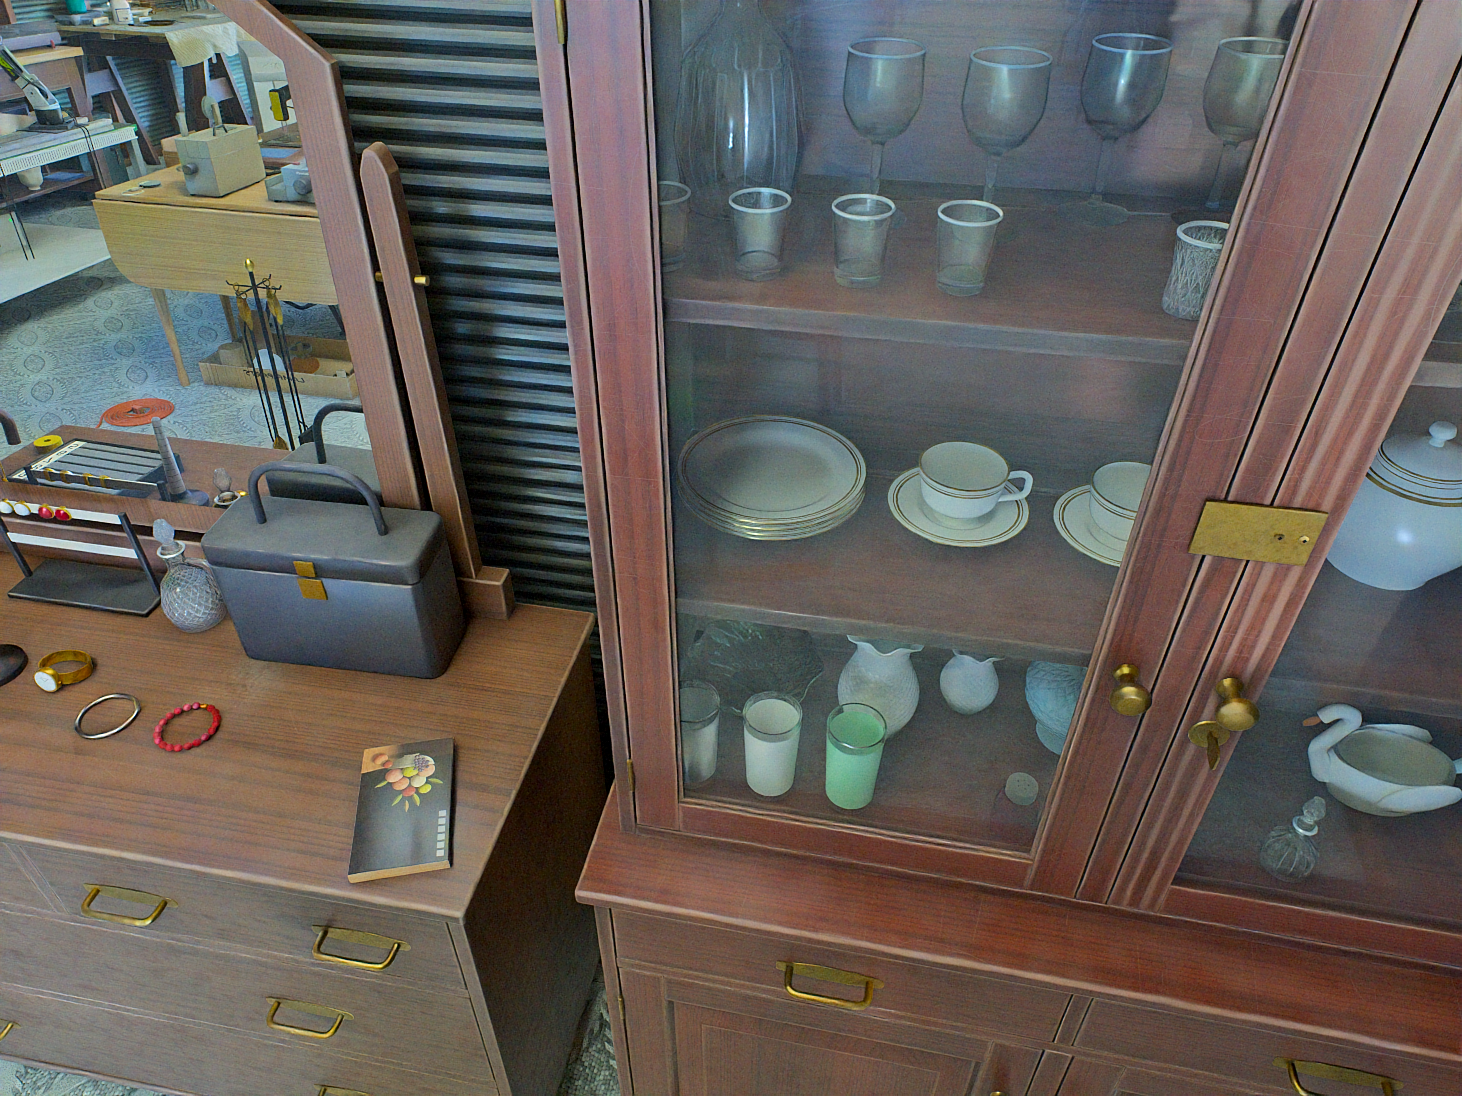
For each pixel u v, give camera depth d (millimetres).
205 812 1171
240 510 1293
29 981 1449
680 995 1235
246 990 1330
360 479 1211
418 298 1140
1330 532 755
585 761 1538
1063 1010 1090
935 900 1103
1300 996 1022
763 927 1081
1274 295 657
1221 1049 1075
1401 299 644
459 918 1072
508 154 1169
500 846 1204
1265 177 616
